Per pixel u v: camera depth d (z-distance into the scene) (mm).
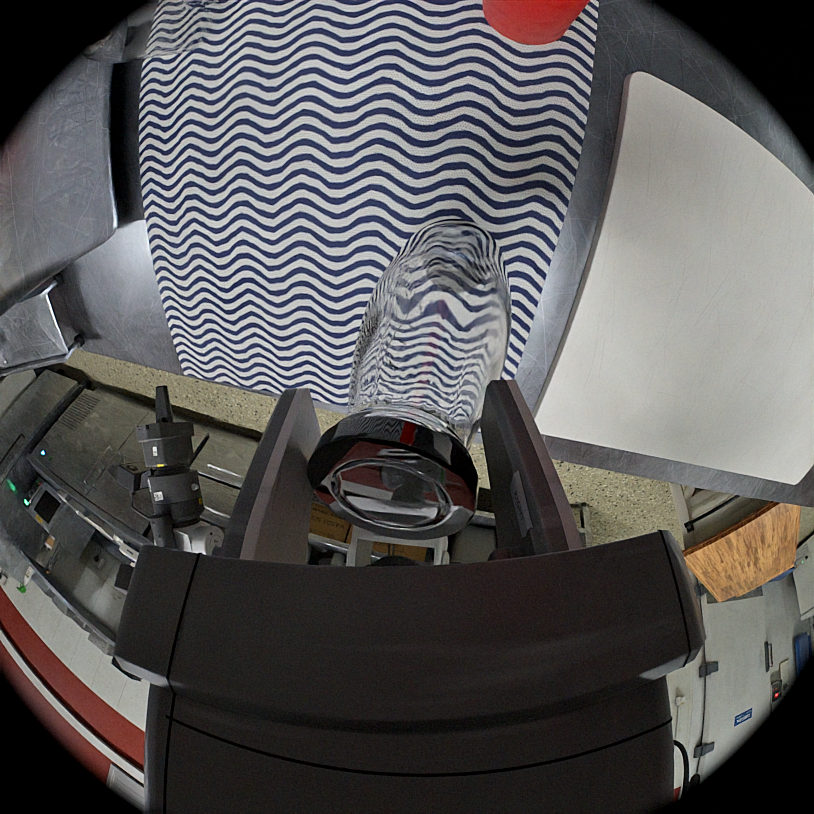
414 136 188
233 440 1931
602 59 114
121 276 311
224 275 291
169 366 397
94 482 1395
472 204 214
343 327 307
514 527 73
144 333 366
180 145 202
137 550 1389
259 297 301
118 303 341
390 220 235
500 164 190
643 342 235
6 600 1081
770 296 163
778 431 236
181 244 273
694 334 215
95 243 221
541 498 66
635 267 200
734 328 196
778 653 1162
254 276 287
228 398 1801
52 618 1221
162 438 438
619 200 173
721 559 759
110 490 1431
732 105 88
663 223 171
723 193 135
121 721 943
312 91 171
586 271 220
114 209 225
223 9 108
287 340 329
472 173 199
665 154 138
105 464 1537
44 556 1523
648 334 230
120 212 244
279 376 363
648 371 250
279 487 76
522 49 127
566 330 257
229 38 132
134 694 1124
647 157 145
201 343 356
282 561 72
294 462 88
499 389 97
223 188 231
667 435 287
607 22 89
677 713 1163
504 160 188
